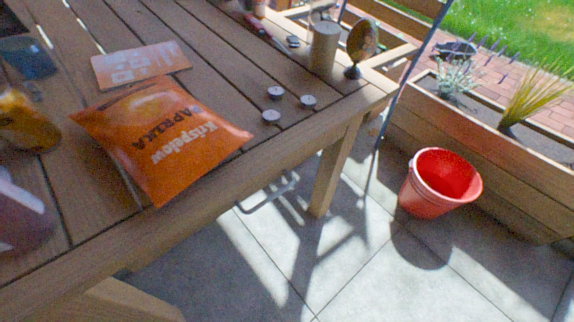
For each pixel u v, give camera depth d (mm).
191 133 430
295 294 1014
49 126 443
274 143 504
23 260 347
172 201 413
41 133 431
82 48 667
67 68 611
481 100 1216
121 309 536
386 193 1337
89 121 447
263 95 594
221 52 699
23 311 313
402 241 1179
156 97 467
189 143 420
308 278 1055
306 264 1089
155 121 435
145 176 385
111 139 413
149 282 1009
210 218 456
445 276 1093
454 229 1233
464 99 1228
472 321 997
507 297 1060
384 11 1091
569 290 1098
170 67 629
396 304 1015
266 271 1062
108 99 502
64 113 519
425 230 1220
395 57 904
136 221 388
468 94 1246
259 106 569
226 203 460
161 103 458
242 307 975
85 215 390
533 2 3044
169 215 398
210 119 459
